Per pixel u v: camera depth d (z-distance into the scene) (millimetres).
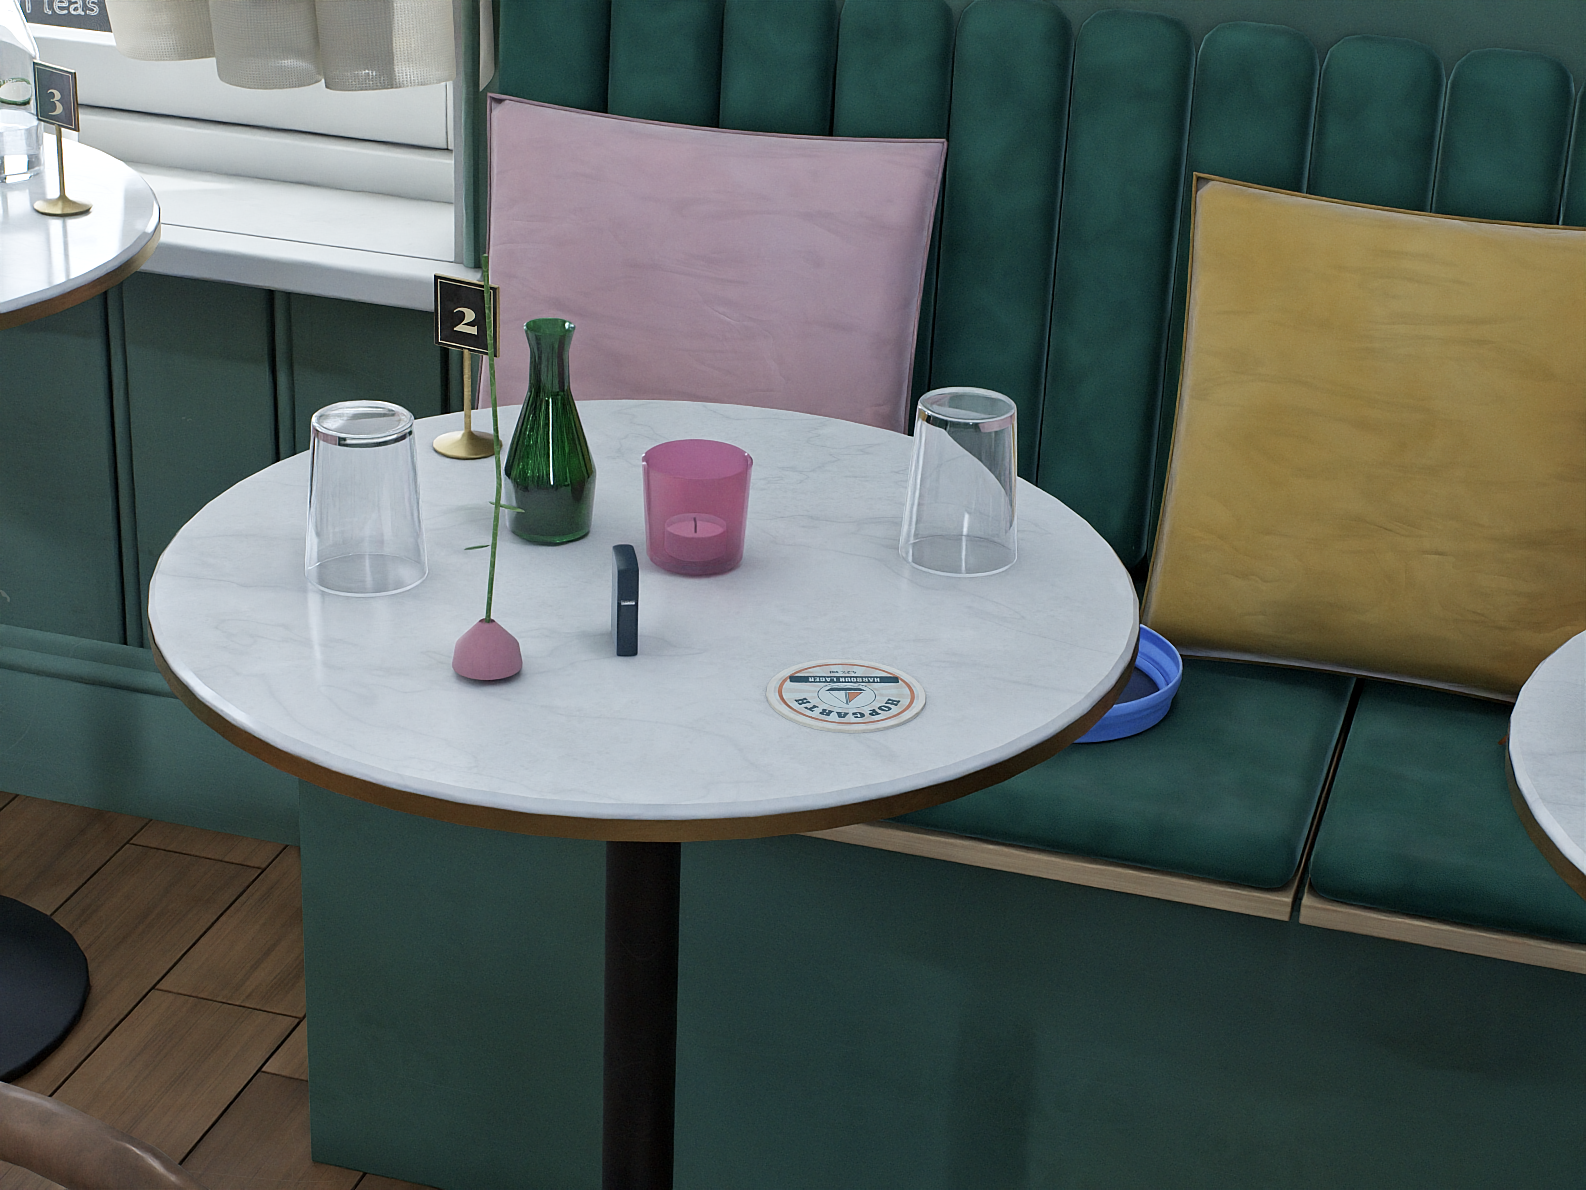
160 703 3042
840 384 2441
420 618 1814
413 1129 2531
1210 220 2366
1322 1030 2247
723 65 2538
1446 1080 2233
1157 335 2507
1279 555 2357
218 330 2878
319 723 1687
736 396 2452
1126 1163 2342
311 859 2454
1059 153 2490
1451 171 2389
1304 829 2230
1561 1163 2232
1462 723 2363
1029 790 2239
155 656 1790
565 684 1741
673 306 2450
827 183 2431
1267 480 2348
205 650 1765
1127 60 2427
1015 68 2455
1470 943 2162
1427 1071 2235
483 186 2727
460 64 2701
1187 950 2254
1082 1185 2361
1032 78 2455
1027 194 2488
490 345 1670
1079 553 1936
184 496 2961
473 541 1919
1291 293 2330
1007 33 2449
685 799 1622
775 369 2438
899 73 2484
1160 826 2207
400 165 2935
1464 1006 2206
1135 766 2278
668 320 2453
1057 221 2516
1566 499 2296
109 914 2929
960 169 2499
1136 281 2485
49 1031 2715
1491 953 2161
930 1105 2373
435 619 1814
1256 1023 2261
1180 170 2468
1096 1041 2307
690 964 2387
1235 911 2207
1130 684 2396
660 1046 2003
